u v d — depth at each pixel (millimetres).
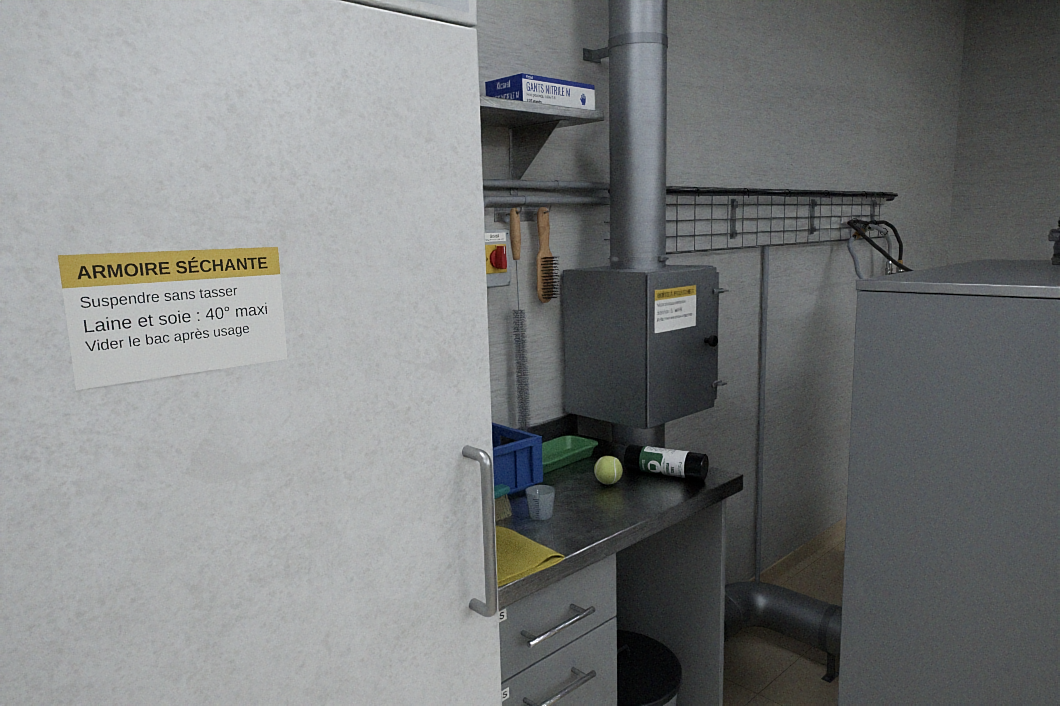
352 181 834
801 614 2439
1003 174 3952
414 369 920
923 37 3620
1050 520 1416
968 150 4053
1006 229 3976
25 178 625
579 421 2169
